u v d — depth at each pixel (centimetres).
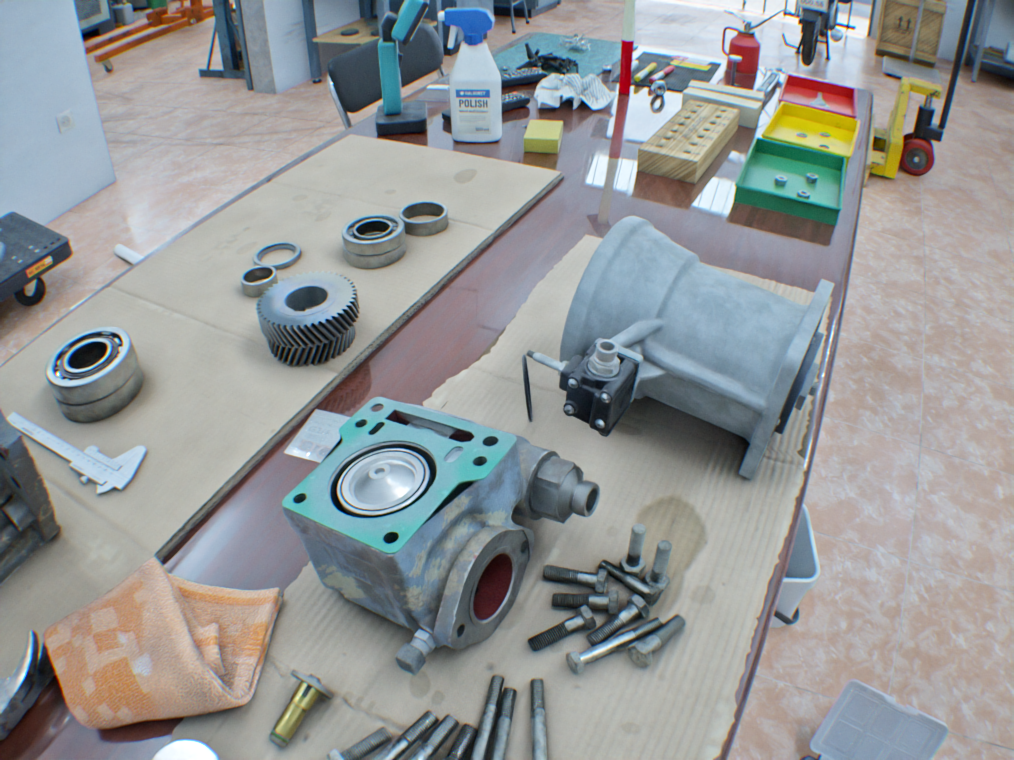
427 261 97.1
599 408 60.9
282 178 119.6
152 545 61.3
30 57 244.6
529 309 89.8
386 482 52.8
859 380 195.7
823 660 131.7
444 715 50.9
